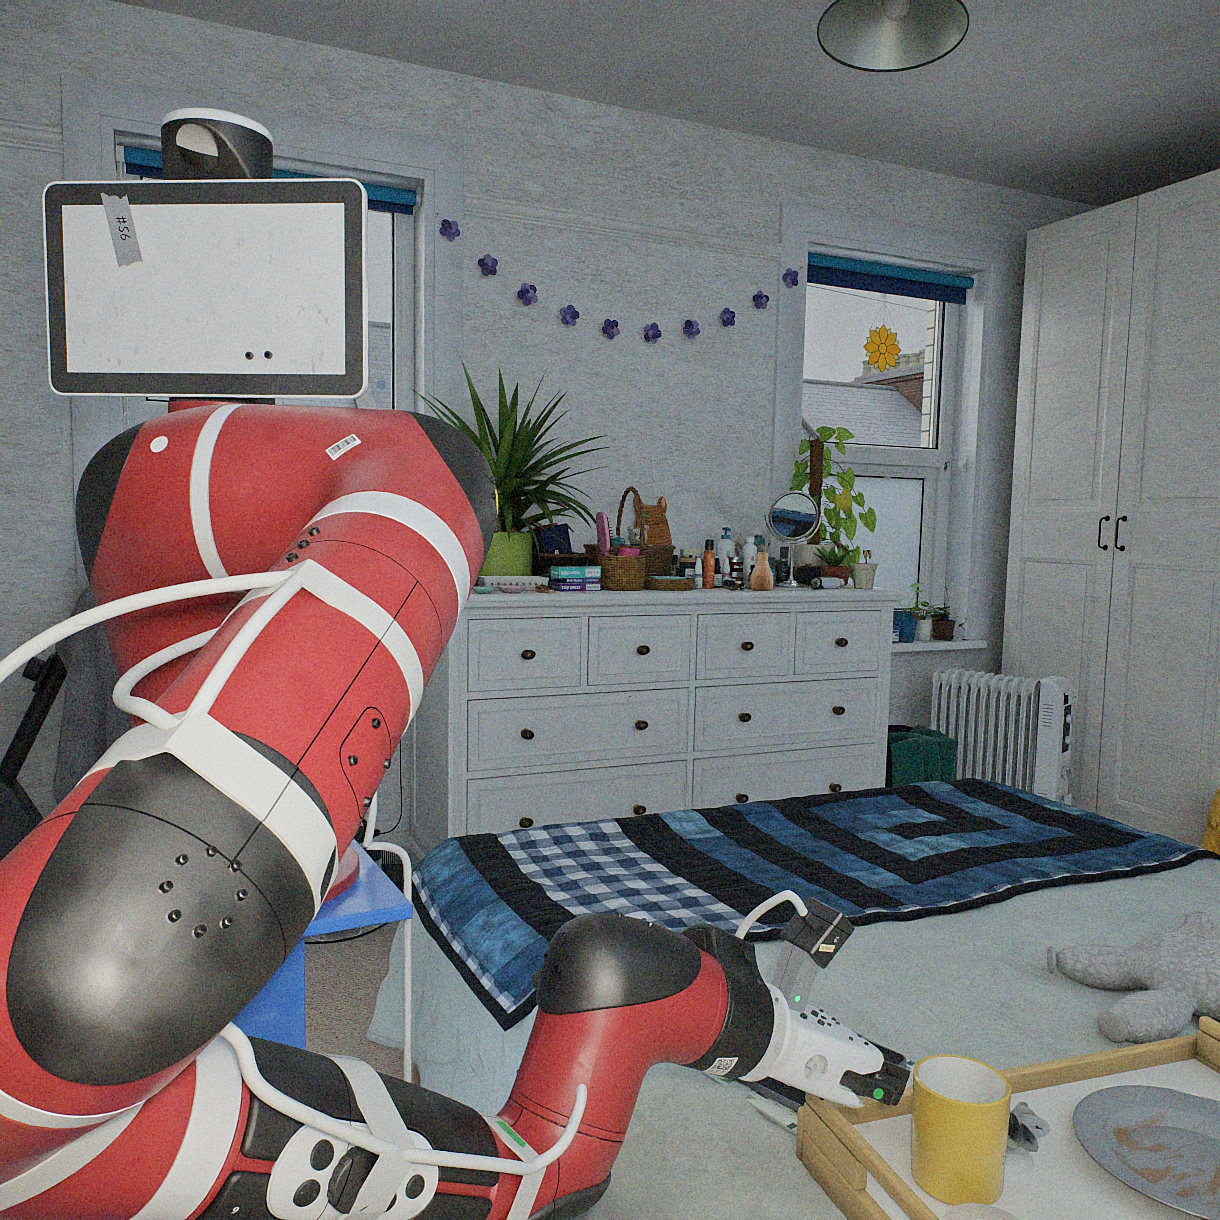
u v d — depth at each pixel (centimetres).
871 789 222.9
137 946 32.7
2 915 33.3
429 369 319.3
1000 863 178.3
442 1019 155.5
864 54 219.3
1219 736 328.5
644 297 348.8
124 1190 44.2
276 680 42.4
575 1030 66.9
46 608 282.7
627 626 295.8
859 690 334.0
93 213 76.3
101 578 71.6
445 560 57.1
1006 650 411.3
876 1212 83.2
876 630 334.4
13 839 247.7
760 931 146.4
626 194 342.3
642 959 68.8
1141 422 352.6
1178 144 361.1
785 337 371.6
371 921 77.3
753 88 321.8
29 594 280.6
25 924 32.4
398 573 52.3
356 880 83.7
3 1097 33.1
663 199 348.1
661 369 354.2
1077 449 377.9
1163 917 157.8
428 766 302.2
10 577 278.3
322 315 75.4
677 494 361.6
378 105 306.2
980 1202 84.5
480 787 282.0
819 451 363.2
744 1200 89.5
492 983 136.1
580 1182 64.2
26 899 33.3
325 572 48.5
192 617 72.8
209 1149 46.6
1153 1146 93.0
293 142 295.5
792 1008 78.8
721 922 149.2
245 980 35.9
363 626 47.8
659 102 334.0
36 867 34.2
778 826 197.5
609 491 350.5
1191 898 167.6
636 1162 98.8
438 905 163.0
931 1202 85.4
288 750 40.5
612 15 277.2
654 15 276.7
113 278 76.6
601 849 181.5
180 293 76.2
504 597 276.6
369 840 88.7
